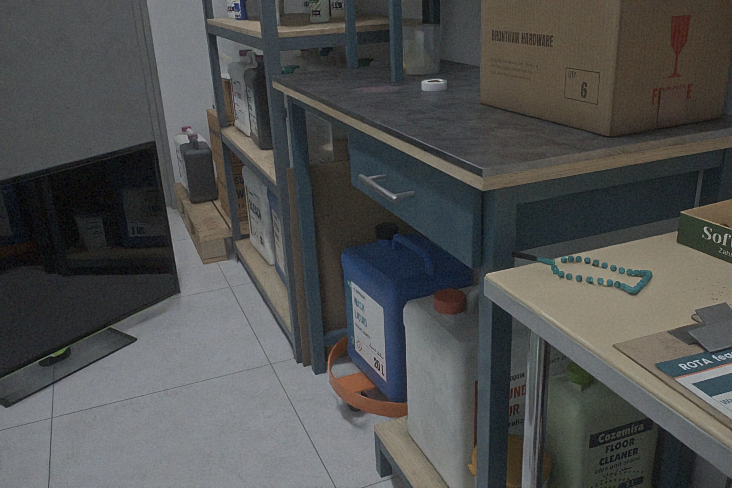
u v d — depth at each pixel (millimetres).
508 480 1166
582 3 939
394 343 1615
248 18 2307
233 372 2030
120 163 2161
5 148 3221
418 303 1377
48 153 3298
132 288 2286
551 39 1012
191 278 2689
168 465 1653
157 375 2035
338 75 1654
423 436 1426
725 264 823
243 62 2462
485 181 837
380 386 1721
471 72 1595
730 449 522
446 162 916
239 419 1812
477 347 1220
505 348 968
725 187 1029
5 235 1903
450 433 1291
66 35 3162
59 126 3277
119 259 2223
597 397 1192
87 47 3211
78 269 2108
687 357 628
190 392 1942
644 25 904
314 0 1945
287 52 3292
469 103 1231
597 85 943
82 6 3148
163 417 1836
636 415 1204
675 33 930
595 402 1182
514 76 1112
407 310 1382
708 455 543
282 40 1729
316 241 1901
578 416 1168
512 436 1271
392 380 1657
